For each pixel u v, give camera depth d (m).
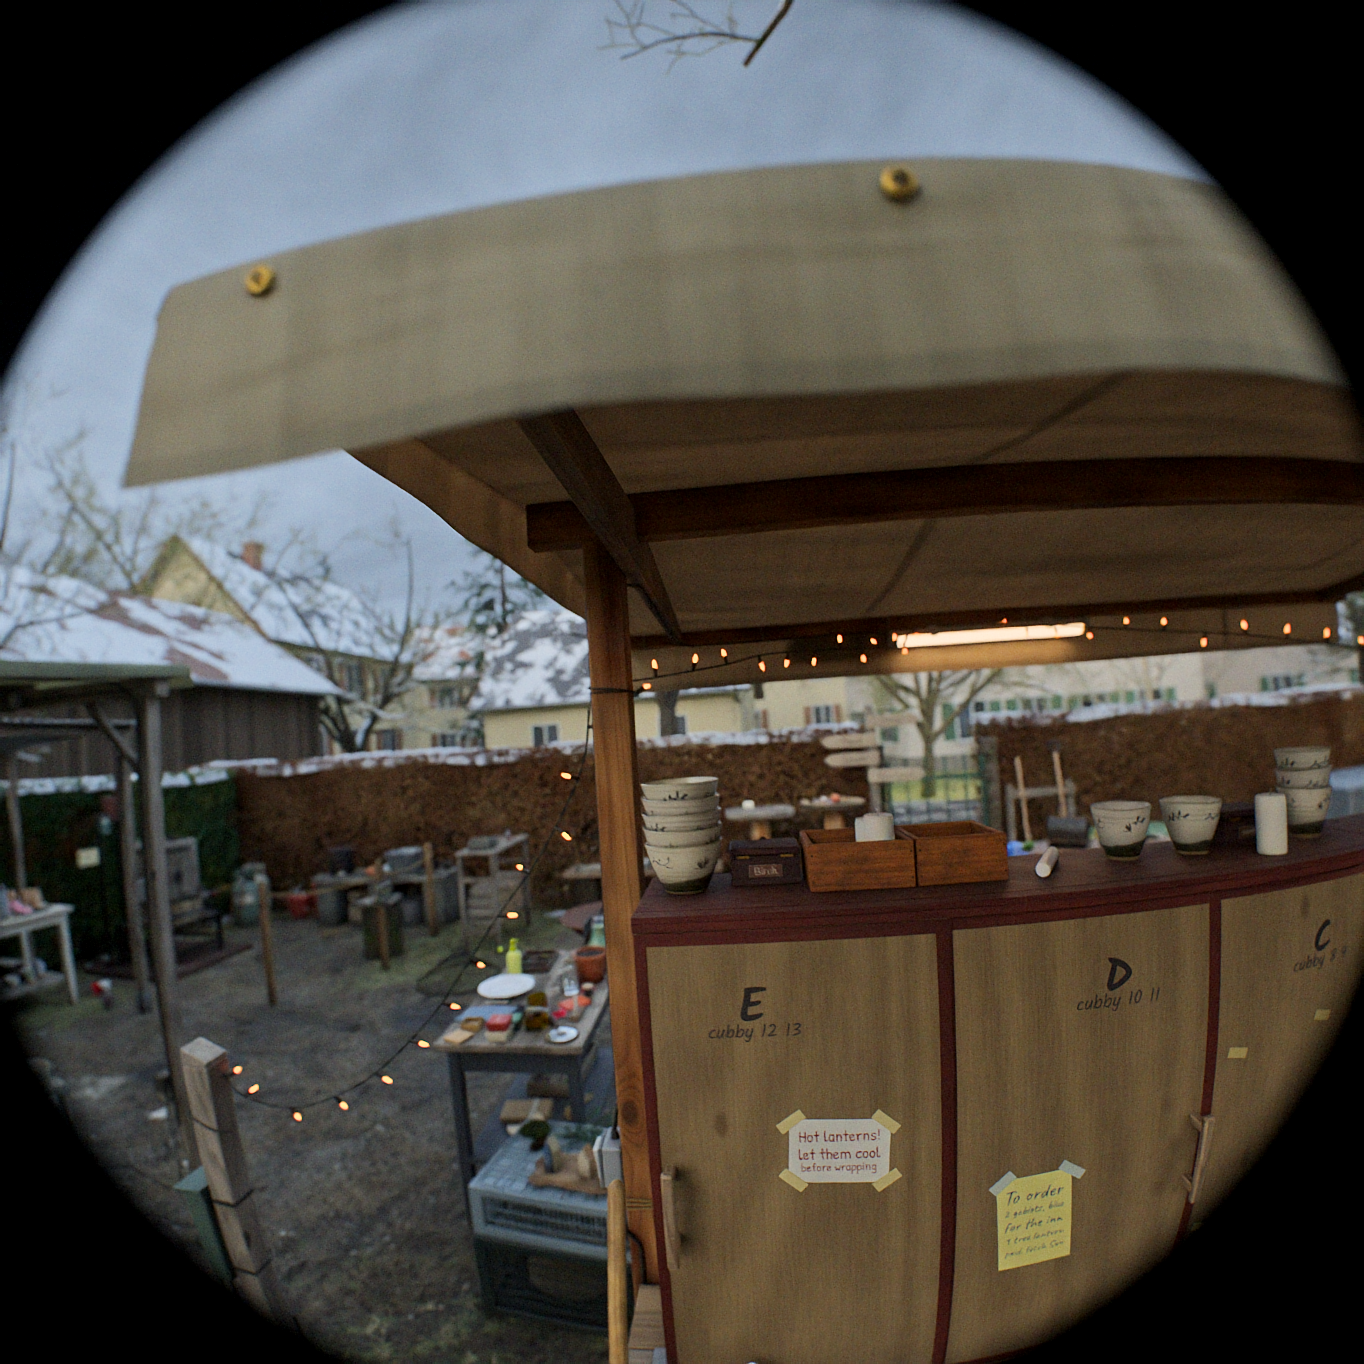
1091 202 0.320
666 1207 0.754
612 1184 0.779
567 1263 1.718
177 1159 2.454
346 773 7.419
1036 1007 0.775
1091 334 0.309
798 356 0.327
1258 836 0.816
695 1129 0.799
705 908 0.838
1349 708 6.380
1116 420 0.783
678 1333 0.785
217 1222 1.051
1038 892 0.782
